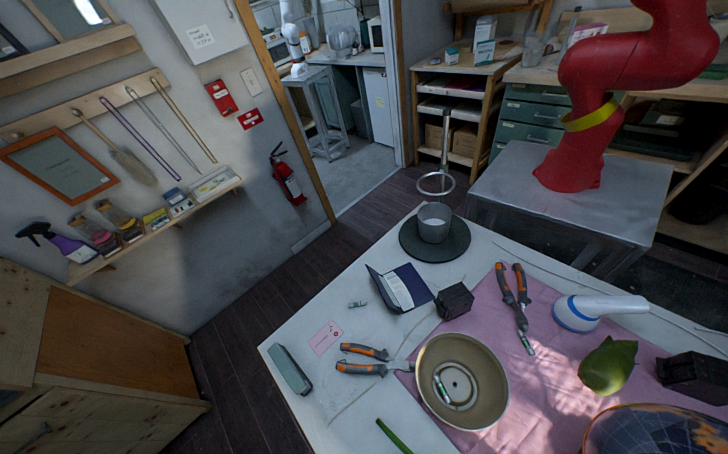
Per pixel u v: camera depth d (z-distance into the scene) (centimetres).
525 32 175.0
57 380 82.5
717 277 129.4
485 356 47.4
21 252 101.7
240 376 149.8
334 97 261.3
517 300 58.8
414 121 217.2
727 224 134.6
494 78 151.2
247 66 122.6
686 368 40.3
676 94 101.9
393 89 199.3
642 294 131.4
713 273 131.0
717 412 41.0
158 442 122.7
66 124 92.3
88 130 97.8
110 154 100.7
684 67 47.7
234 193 144.9
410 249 75.3
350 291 71.5
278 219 179.7
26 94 84.5
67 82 89.0
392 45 175.8
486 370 48.0
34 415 79.3
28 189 94.9
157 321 155.5
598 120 60.6
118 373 104.6
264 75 129.4
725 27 105.1
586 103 59.8
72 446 93.2
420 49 191.9
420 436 47.2
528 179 83.3
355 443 48.6
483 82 177.4
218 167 136.0
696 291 126.9
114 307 132.1
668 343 48.2
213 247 156.6
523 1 148.5
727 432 25.1
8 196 92.5
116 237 113.2
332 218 215.8
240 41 107.2
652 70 50.1
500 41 178.4
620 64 52.3
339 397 54.4
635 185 72.3
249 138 139.5
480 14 183.8
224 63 116.0
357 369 55.0
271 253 190.8
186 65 107.7
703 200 128.7
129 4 89.8
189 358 165.2
